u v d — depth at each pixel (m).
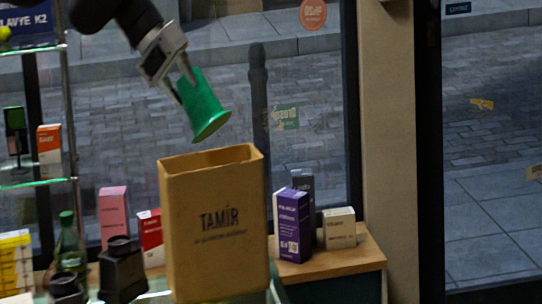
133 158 6.704
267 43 8.672
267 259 2.289
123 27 2.083
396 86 3.982
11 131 3.598
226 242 2.253
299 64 8.500
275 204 3.772
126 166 6.574
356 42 3.975
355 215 4.120
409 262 4.143
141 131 7.202
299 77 8.142
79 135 7.222
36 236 5.658
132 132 7.192
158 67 2.088
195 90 2.085
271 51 8.692
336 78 8.035
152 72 2.098
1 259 3.609
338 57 8.601
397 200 4.079
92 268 3.862
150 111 7.615
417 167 4.120
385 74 3.964
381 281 3.779
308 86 7.896
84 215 5.877
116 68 8.489
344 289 3.775
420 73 4.042
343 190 5.929
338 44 8.784
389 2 3.909
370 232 4.086
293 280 3.693
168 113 7.537
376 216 4.077
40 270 3.939
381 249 4.110
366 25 3.911
